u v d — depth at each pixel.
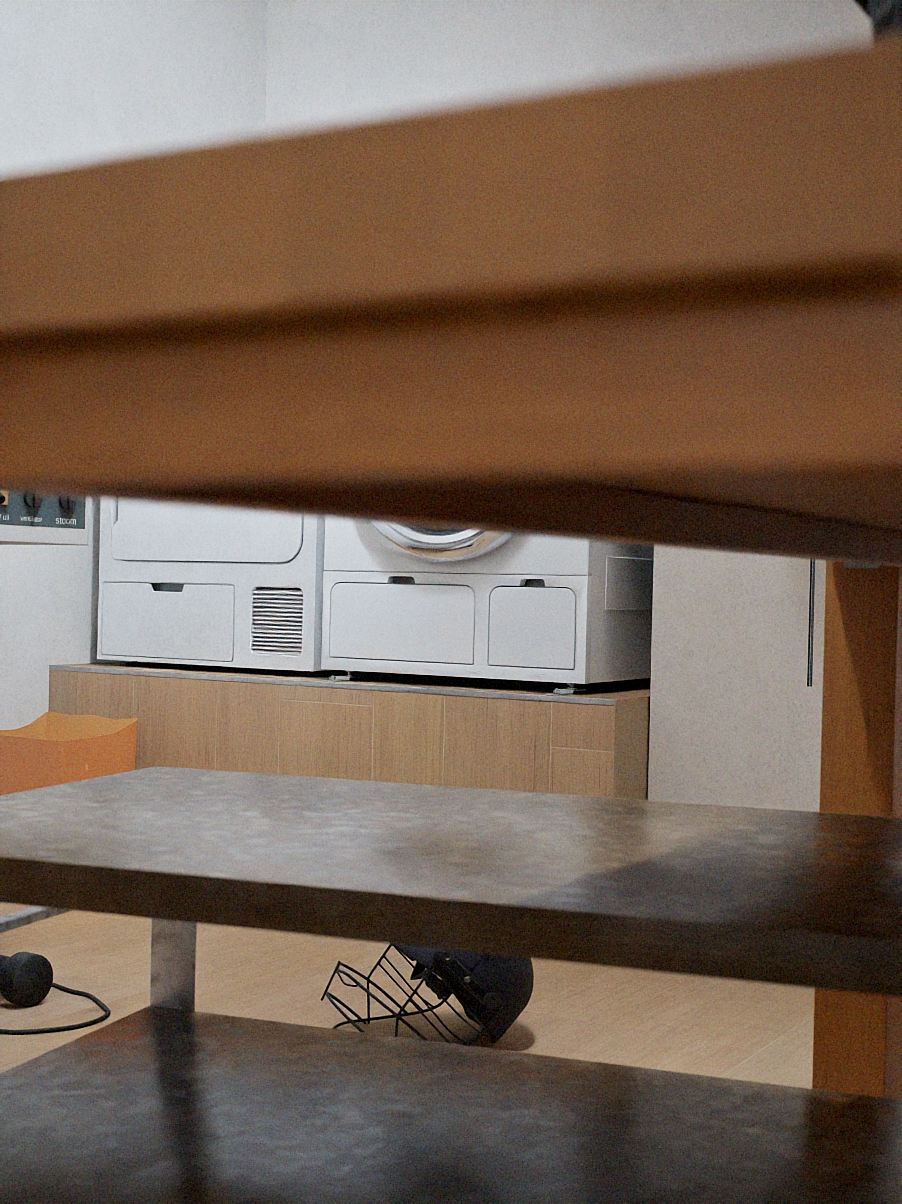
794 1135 1.496
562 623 3.009
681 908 1.120
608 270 0.319
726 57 3.569
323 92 4.124
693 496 1.028
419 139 0.341
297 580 3.353
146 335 0.406
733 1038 2.408
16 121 3.475
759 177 0.303
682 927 1.080
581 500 0.914
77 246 0.391
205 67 4.006
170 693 3.421
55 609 3.614
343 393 0.375
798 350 0.320
